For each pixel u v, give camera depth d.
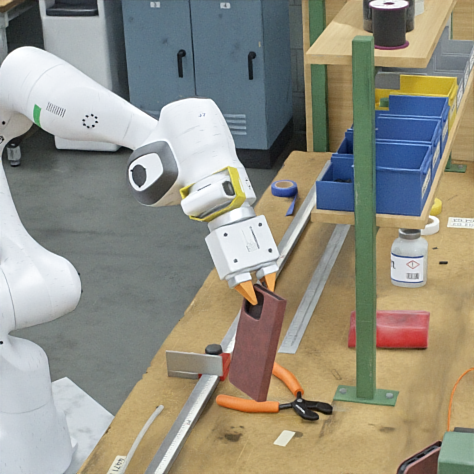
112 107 1.895
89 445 2.173
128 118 1.908
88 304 4.147
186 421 1.867
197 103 1.725
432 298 2.213
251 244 1.703
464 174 2.748
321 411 1.885
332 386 1.959
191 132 1.711
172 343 2.117
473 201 2.606
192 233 4.634
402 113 2.091
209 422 1.883
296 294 2.259
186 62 5.057
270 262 1.721
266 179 5.090
